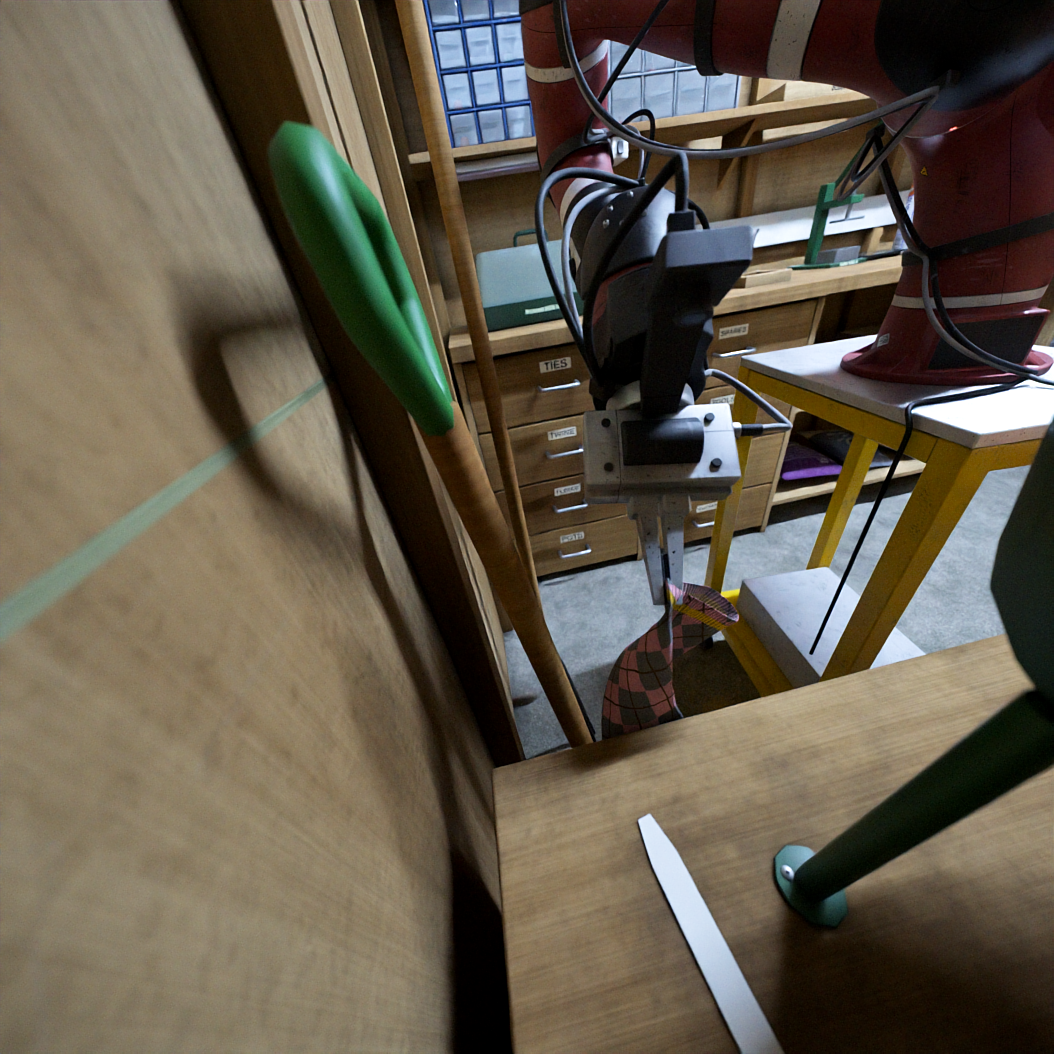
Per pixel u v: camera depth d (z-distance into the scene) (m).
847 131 1.341
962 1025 0.154
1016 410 0.384
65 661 0.072
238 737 0.108
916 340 0.484
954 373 0.464
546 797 0.242
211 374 0.129
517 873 0.213
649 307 0.184
